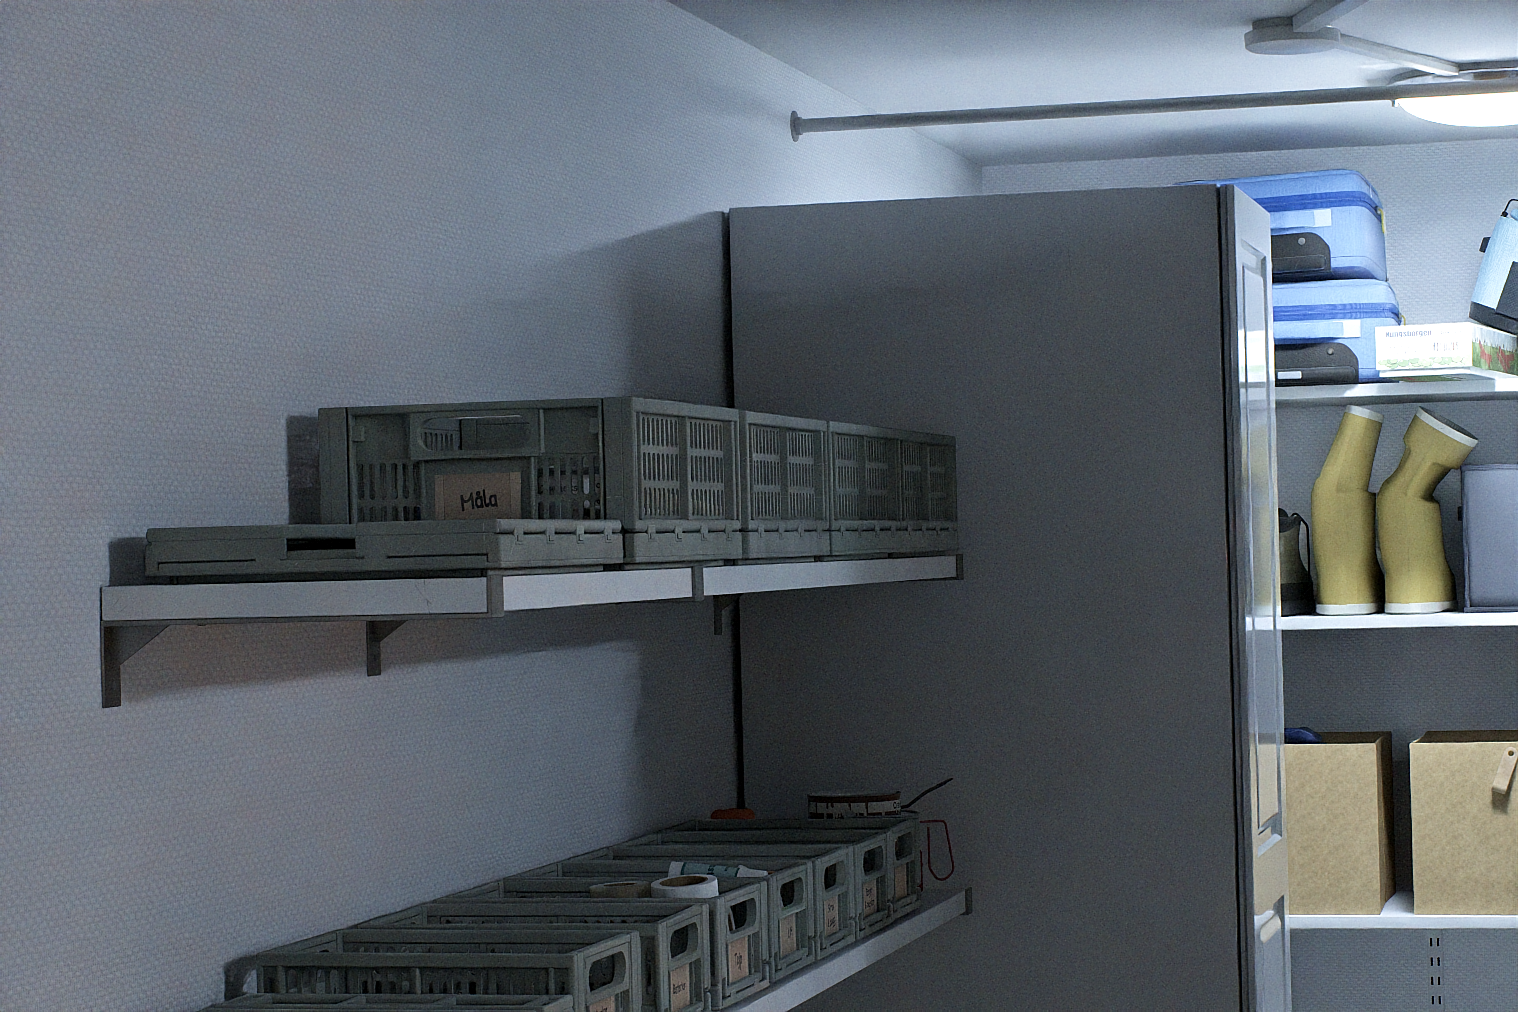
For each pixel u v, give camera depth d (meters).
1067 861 4.217
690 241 4.193
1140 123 5.468
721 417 3.113
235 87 2.855
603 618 3.805
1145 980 4.193
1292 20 4.371
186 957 2.712
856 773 4.281
